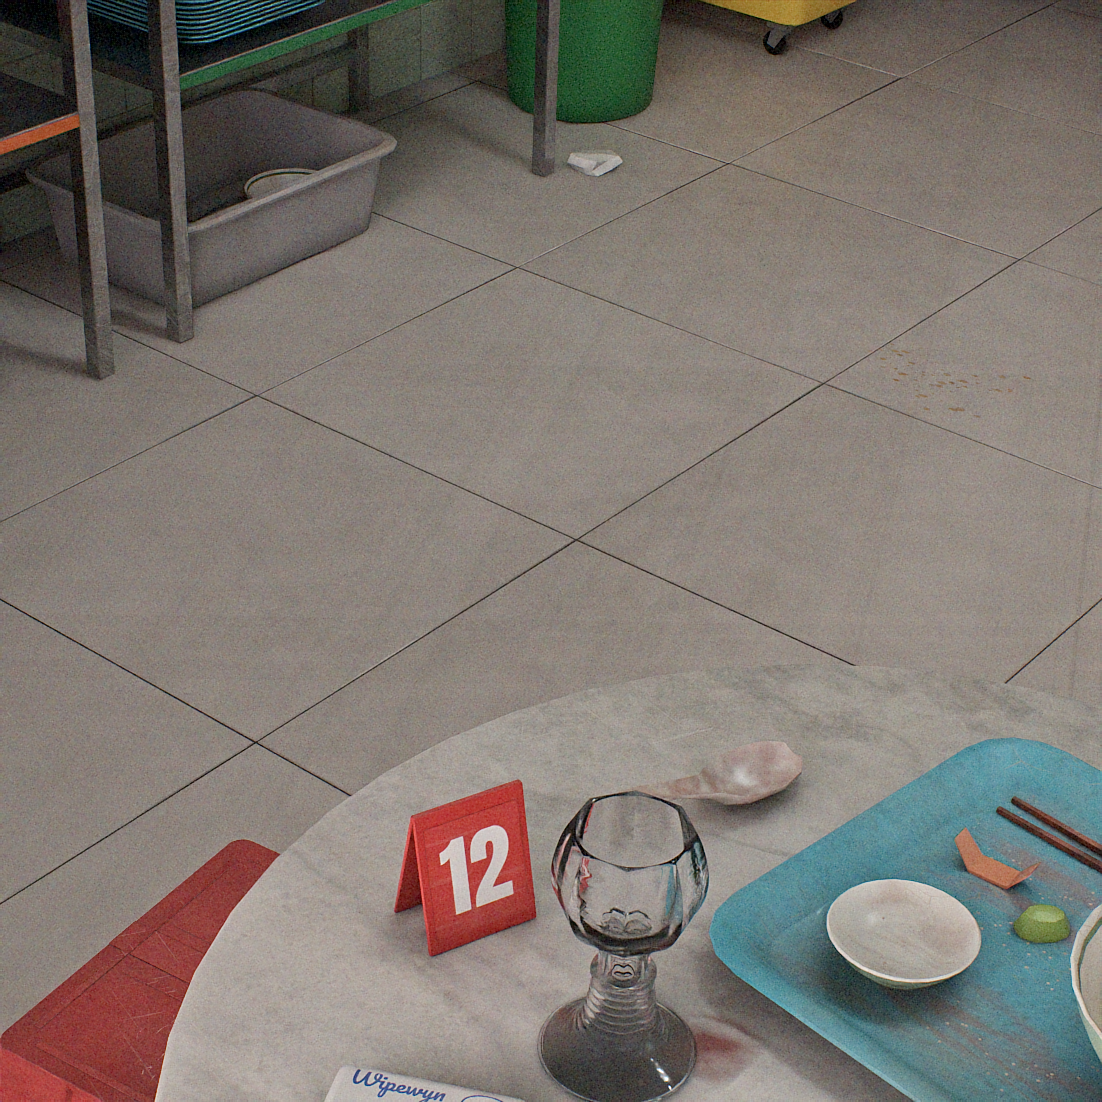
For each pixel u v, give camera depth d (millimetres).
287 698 2773
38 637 2866
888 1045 1250
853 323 3676
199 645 2861
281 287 3721
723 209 4037
